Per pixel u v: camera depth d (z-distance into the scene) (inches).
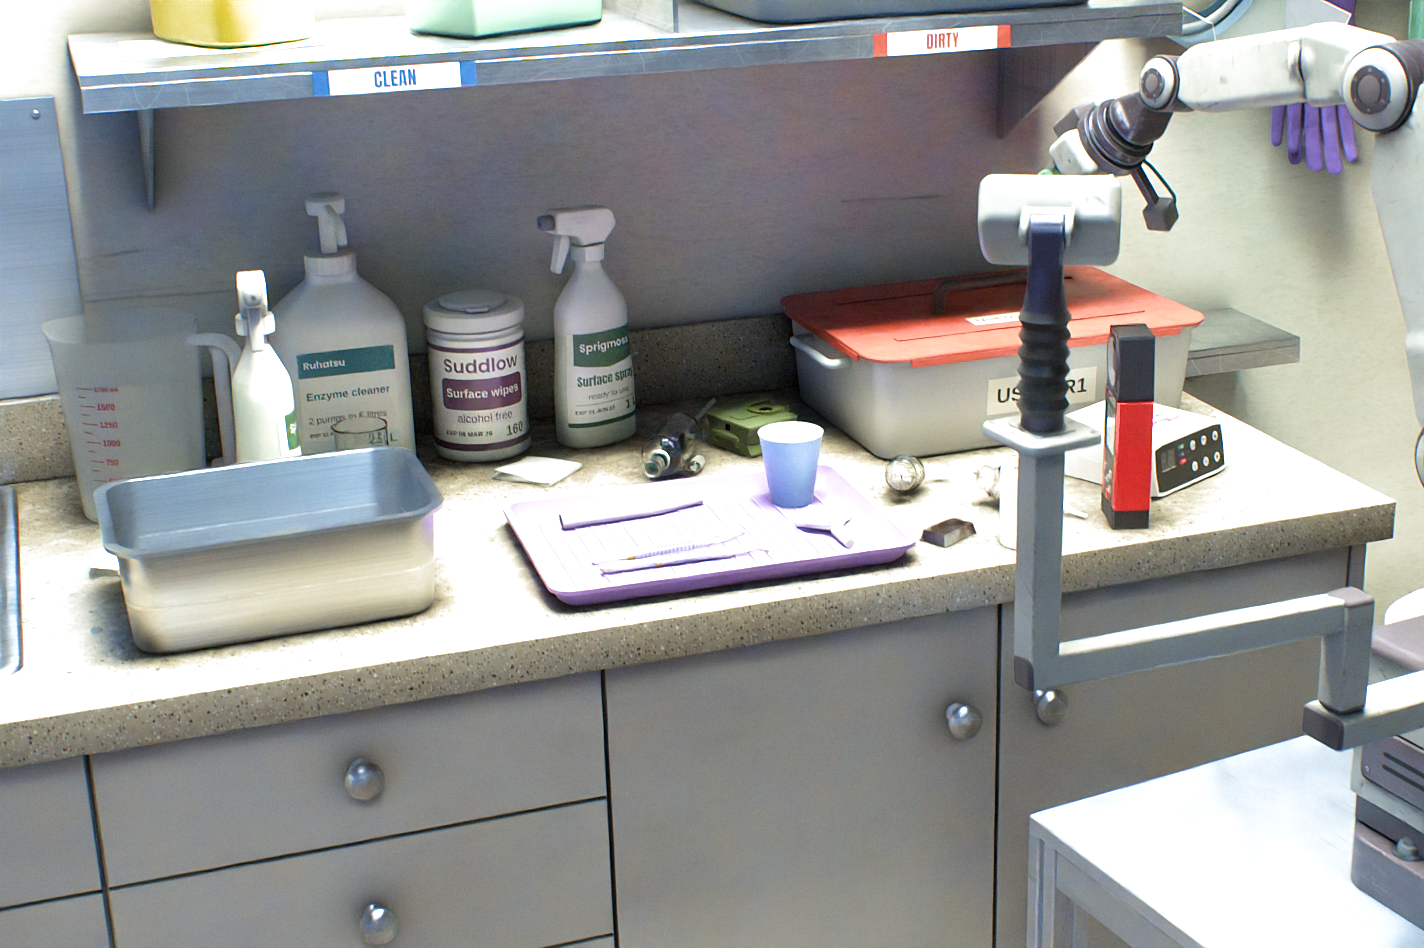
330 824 70.39
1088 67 97.13
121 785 67.41
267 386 75.92
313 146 85.93
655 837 74.97
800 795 76.56
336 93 73.52
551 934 74.70
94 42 78.69
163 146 83.88
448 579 74.32
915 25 80.32
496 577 74.41
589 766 73.15
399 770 70.66
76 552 77.67
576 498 80.10
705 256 93.39
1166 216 73.75
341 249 84.65
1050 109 97.11
